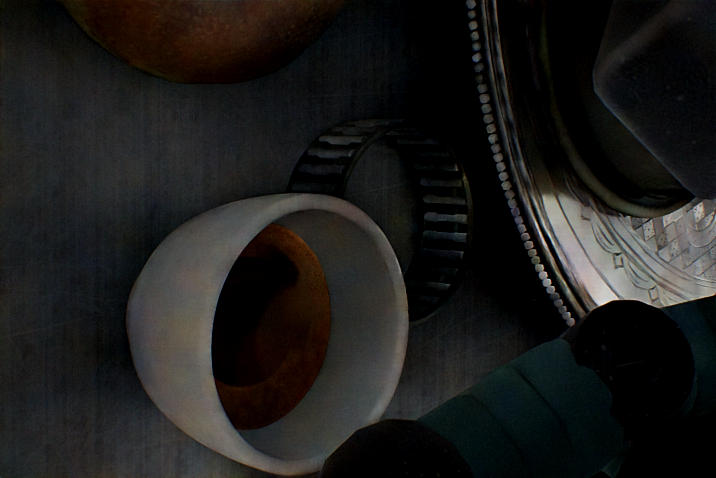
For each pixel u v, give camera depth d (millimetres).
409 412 405
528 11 394
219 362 318
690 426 200
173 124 339
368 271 331
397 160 395
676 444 195
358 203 385
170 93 338
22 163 311
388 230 394
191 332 291
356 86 382
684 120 129
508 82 374
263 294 326
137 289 314
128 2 301
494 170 425
